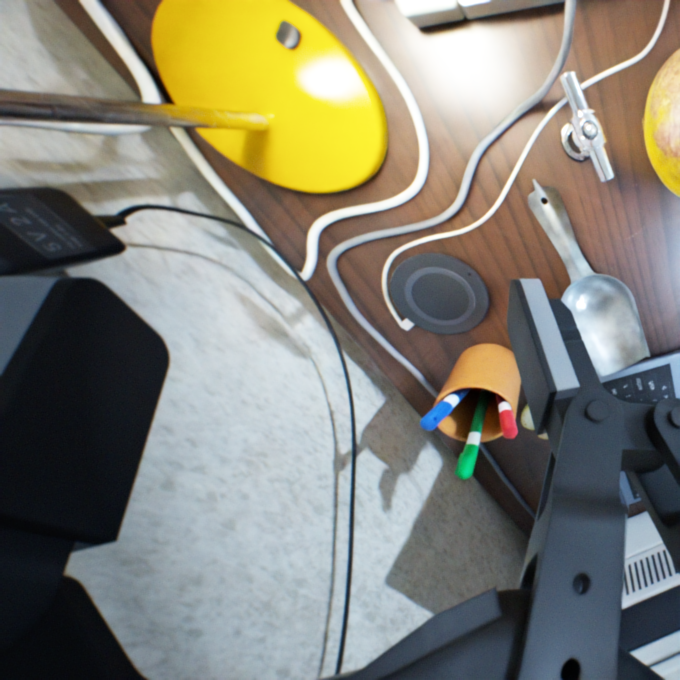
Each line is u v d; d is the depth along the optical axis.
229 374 0.267
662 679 0.051
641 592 0.544
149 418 0.059
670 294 0.447
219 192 0.285
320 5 0.253
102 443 0.050
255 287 0.311
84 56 0.247
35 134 0.210
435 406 0.313
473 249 0.361
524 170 0.337
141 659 0.182
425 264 0.349
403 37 0.272
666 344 0.484
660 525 0.081
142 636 0.185
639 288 0.431
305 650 0.254
